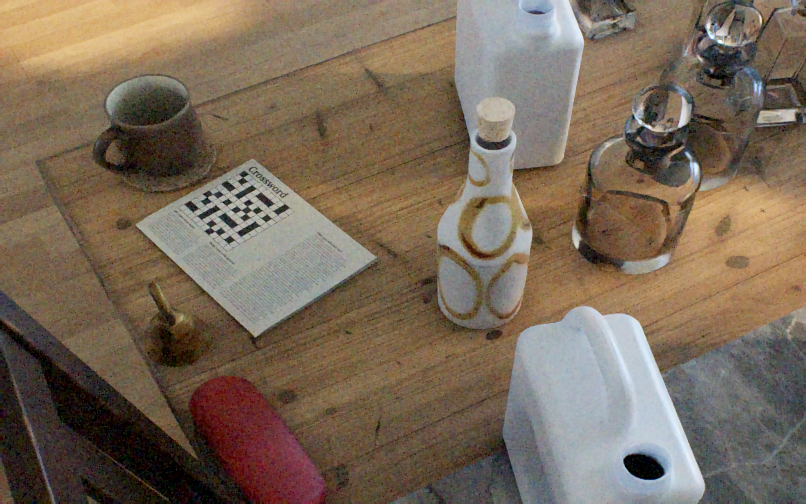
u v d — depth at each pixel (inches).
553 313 38.29
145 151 40.43
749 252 39.82
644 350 28.55
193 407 34.72
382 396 36.31
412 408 36.00
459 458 34.80
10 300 29.60
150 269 39.89
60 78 88.73
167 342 36.50
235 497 34.09
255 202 41.53
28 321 30.22
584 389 27.71
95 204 41.94
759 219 40.80
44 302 74.44
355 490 34.17
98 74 88.93
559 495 27.27
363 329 38.03
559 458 26.87
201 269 39.53
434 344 37.58
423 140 43.74
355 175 42.62
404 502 33.86
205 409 34.48
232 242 40.31
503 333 37.81
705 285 38.92
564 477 26.58
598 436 26.86
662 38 47.37
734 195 41.58
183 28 92.35
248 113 44.92
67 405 32.89
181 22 92.86
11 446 25.96
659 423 27.10
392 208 41.51
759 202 41.33
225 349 37.62
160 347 36.82
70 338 72.52
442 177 42.46
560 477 26.78
